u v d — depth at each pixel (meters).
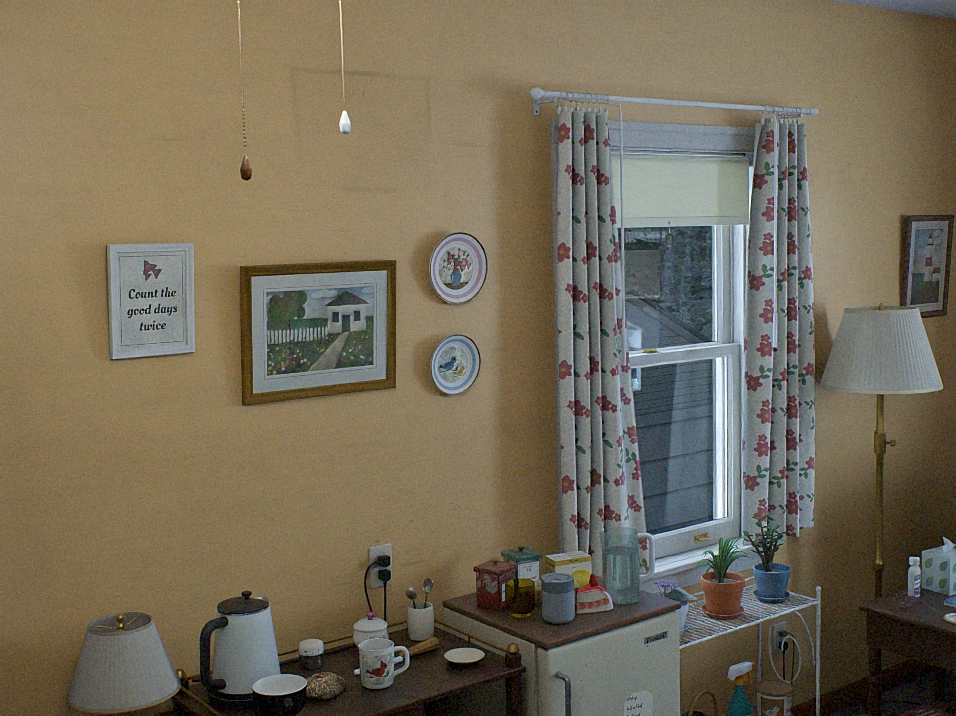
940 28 4.545
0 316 2.514
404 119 3.096
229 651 2.642
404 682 2.769
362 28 3.001
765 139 3.846
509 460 3.392
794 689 4.275
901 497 4.604
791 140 3.886
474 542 3.335
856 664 4.498
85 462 2.646
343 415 3.045
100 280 2.638
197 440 2.806
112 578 2.703
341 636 3.088
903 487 4.608
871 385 3.903
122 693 2.468
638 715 3.053
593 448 3.455
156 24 2.676
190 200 2.754
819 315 4.214
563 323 3.337
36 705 2.617
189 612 2.823
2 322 2.517
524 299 3.384
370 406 3.093
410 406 3.170
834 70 4.169
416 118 3.118
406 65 3.088
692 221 3.787
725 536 4.075
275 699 2.521
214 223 2.794
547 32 3.368
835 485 4.340
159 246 2.676
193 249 2.727
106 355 2.658
